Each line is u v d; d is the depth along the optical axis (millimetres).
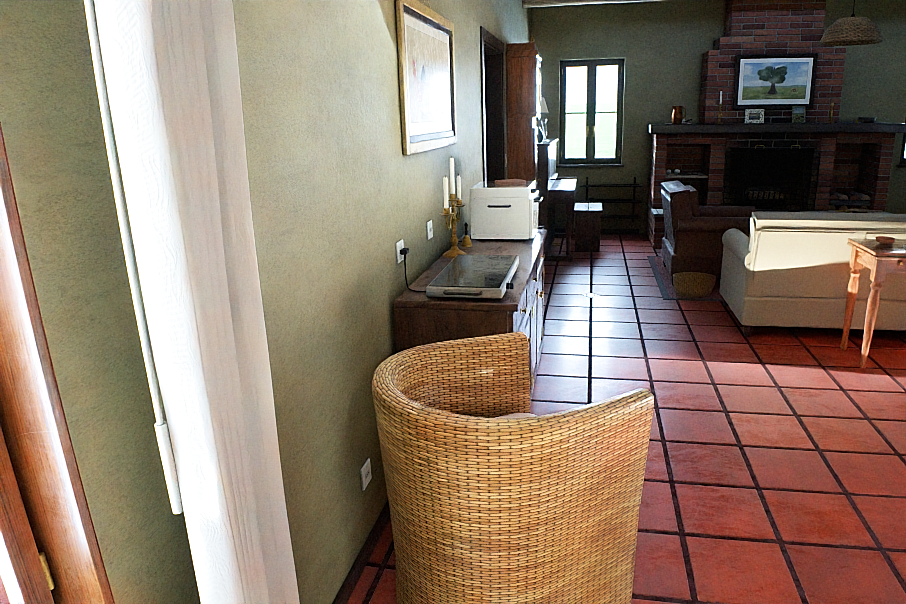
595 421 1473
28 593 943
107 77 790
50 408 885
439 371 1910
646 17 7237
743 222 5267
